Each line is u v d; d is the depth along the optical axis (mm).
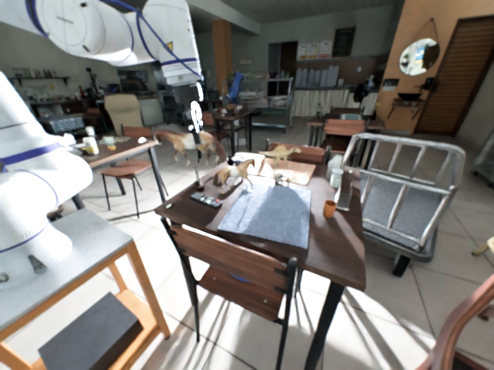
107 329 870
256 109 7077
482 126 3404
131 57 463
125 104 3819
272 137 4559
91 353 794
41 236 588
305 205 815
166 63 480
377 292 1236
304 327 1074
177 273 1398
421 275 1332
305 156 1318
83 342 829
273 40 6455
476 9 3311
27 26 360
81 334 856
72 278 572
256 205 825
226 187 979
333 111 2937
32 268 565
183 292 1271
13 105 582
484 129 3343
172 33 447
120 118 3883
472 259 1434
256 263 530
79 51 344
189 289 1106
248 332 1060
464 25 3494
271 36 6431
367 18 5265
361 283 507
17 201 528
